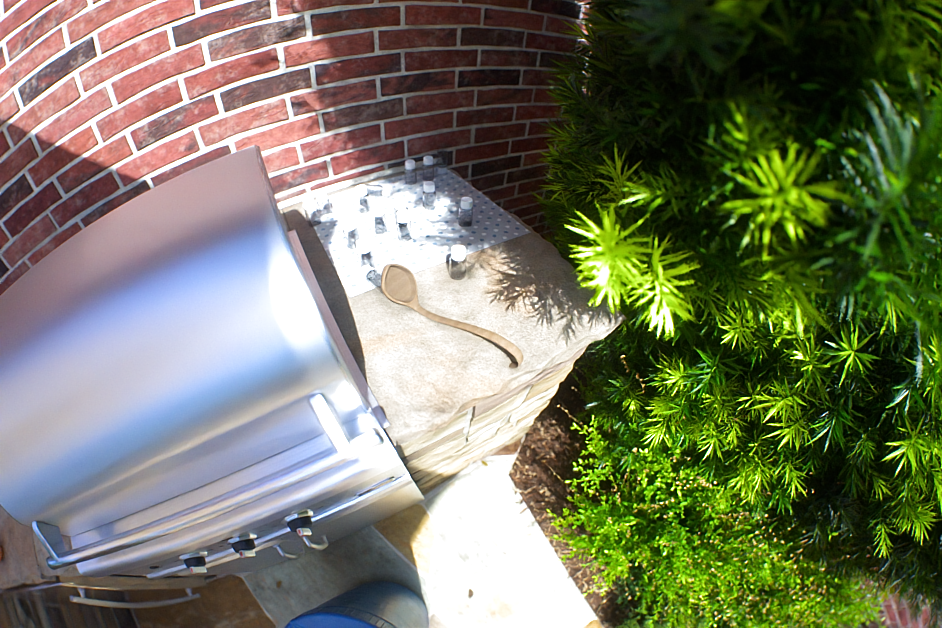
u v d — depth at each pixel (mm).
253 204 354
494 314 680
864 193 128
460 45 771
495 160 1218
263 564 830
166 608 742
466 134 1057
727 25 131
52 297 239
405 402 555
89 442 240
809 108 160
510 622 959
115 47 272
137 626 607
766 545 524
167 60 393
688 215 366
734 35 134
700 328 601
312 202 783
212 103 554
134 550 303
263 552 671
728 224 276
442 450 846
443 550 1148
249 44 491
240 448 391
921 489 173
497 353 625
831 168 163
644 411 909
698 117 267
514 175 1333
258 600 906
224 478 424
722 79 234
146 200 343
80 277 262
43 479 190
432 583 1058
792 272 250
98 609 465
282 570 1014
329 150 853
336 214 864
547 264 782
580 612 976
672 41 162
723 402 602
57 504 205
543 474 1363
